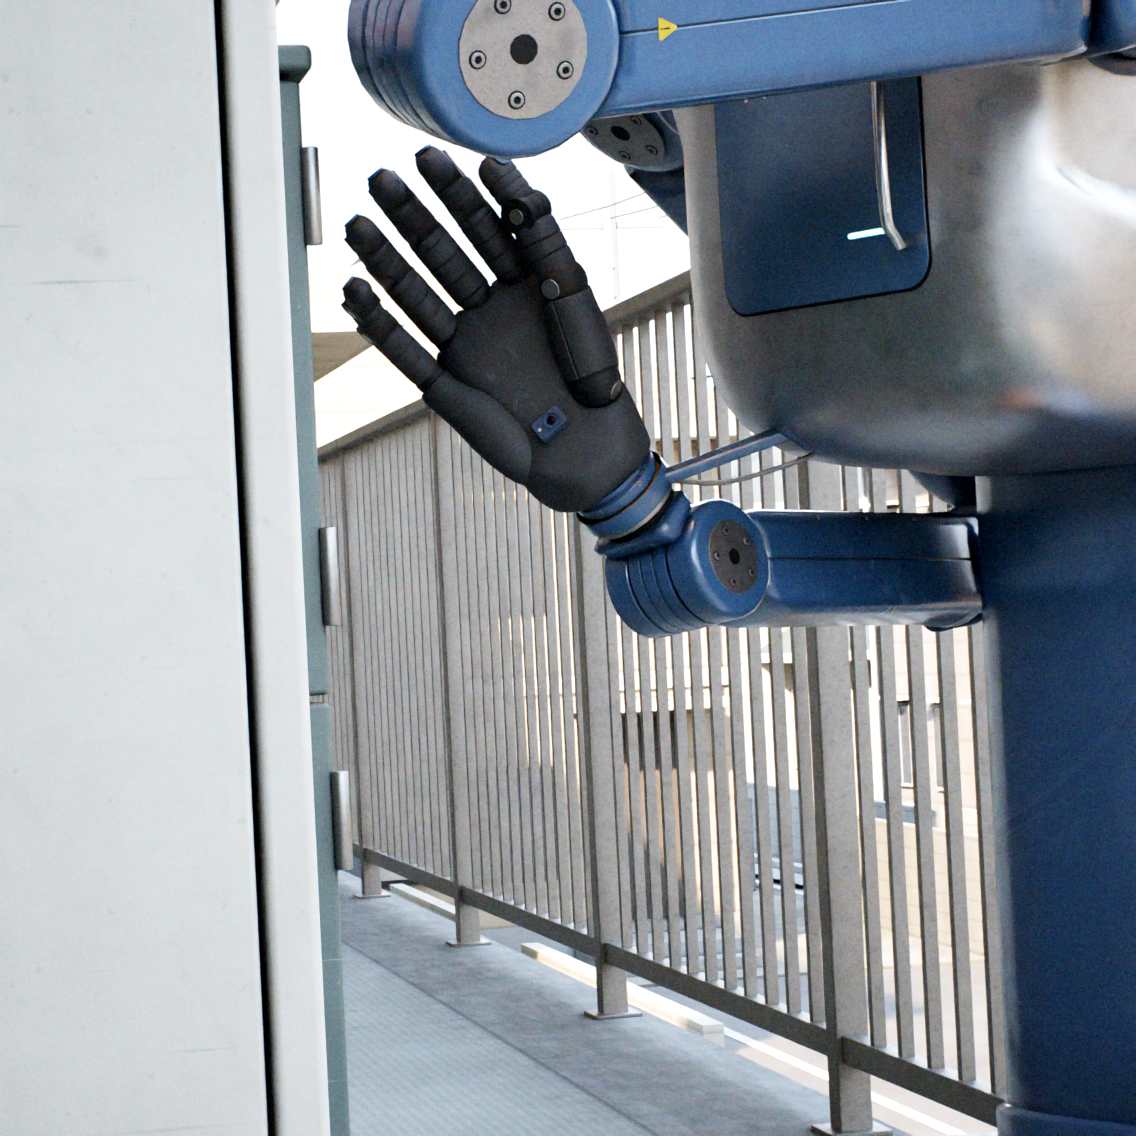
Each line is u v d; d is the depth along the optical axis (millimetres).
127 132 789
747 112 1953
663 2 1593
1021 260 1811
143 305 788
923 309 1850
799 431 1979
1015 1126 2125
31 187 783
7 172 782
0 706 778
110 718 784
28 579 780
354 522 7861
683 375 4629
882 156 1831
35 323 782
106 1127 780
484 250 1964
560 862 5598
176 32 792
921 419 1897
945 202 1831
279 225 798
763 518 2047
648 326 4841
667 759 4828
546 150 1582
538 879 5807
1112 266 1821
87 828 782
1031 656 2104
